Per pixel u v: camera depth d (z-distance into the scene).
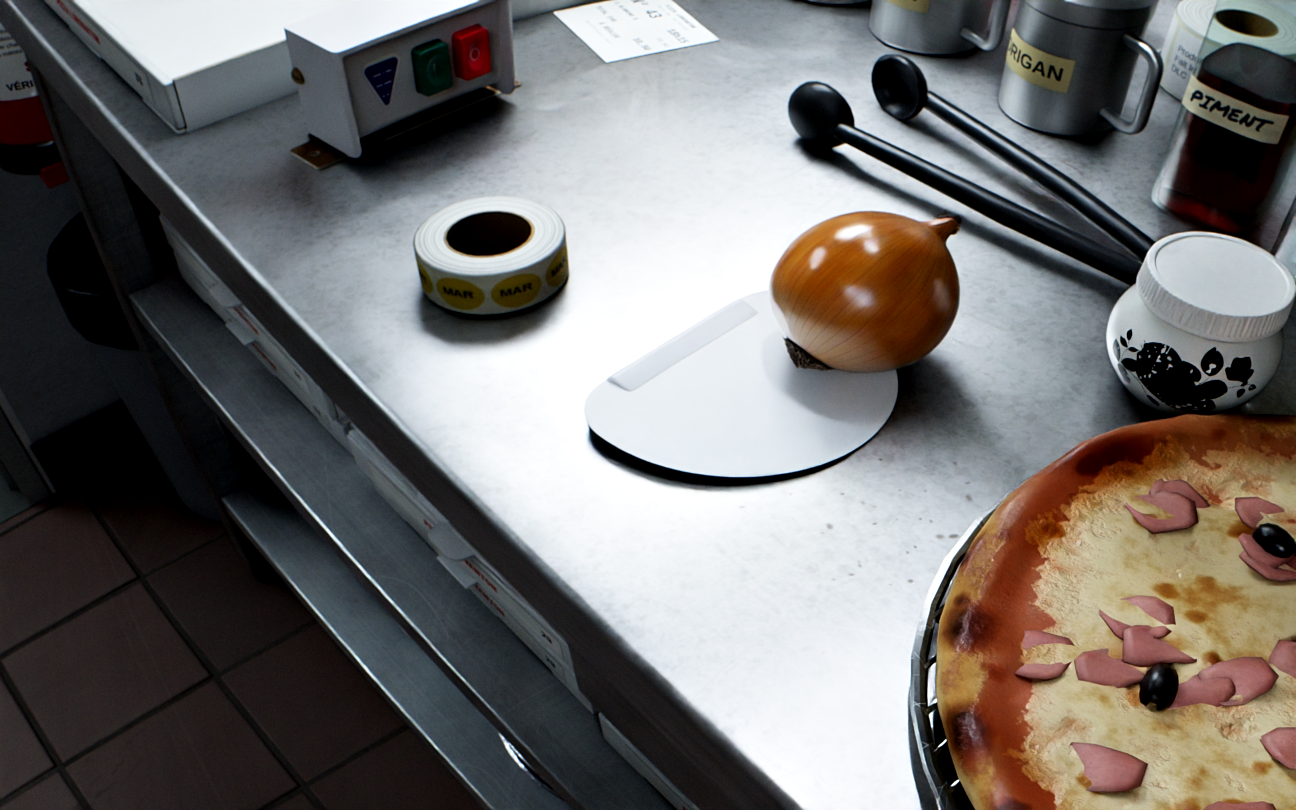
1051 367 0.591
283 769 1.307
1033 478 0.511
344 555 0.909
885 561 0.513
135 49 0.539
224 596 1.390
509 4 0.560
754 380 0.542
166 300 0.986
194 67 0.585
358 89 0.535
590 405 0.511
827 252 0.499
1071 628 0.484
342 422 0.915
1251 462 0.548
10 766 1.223
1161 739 0.467
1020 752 0.448
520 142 0.602
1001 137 0.643
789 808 0.452
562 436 0.510
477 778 1.171
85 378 1.313
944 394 0.567
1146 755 0.462
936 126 0.676
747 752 0.457
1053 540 0.502
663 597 0.481
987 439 0.559
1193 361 0.546
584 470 0.503
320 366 0.522
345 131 0.549
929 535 0.524
